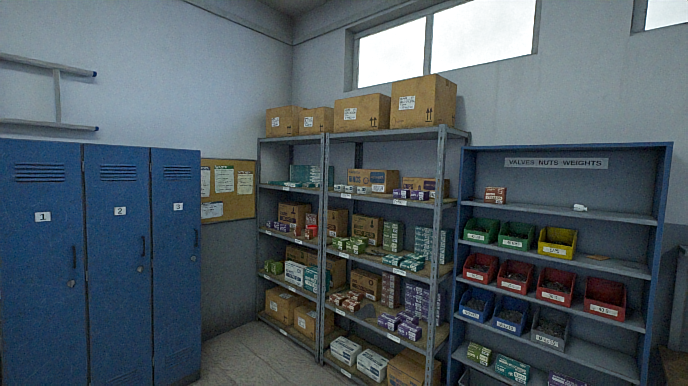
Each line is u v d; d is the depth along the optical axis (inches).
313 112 102.28
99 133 84.34
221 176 110.96
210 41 105.24
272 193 129.66
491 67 78.01
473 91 81.23
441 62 93.22
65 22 77.69
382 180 90.89
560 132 68.73
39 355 63.96
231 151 114.09
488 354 73.26
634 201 60.47
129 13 87.49
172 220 81.39
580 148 60.32
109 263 71.69
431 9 93.74
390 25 103.93
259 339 113.89
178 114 99.21
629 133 61.17
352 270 106.28
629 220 54.03
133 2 88.02
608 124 63.23
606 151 63.00
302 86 128.67
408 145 95.13
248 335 116.31
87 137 82.50
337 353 97.65
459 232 75.23
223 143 111.48
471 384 82.69
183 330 85.85
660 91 58.13
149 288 78.48
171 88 97.09
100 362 71.92
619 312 55.53
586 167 65.23
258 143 120.80
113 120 86.47
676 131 56.94
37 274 62.74
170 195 80.54
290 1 117.34
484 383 80.38
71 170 65.40
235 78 113.13
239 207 117.44
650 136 59.22
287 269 113.94
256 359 102.27
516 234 74.37
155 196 77.88
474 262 80.61
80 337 68.76
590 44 64.75
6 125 71.50
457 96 84.17
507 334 68.16
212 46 105.88
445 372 89.55
